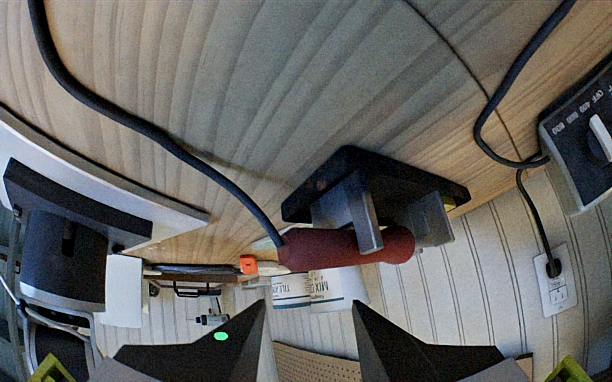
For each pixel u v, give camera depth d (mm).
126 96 68
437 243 193
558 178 119
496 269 302
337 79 87
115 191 109
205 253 317
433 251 424
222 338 58
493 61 78
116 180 108
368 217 130
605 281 111
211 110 89
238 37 63
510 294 266
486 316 292
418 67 84
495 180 230
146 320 736
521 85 90
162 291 854
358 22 64
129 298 266
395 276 494
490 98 103
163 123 88
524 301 239
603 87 54
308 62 78
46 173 71
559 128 96
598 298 113
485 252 328
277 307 513
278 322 966
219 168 129
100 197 111
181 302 883
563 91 90
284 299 514
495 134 137
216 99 85
